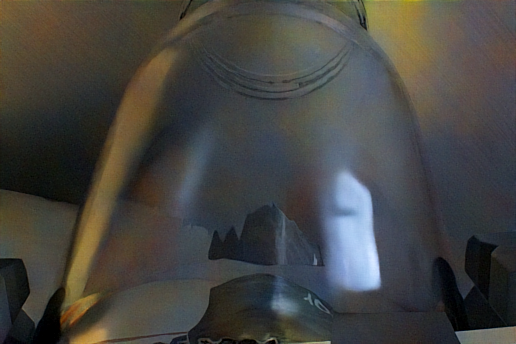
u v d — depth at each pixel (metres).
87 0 0.208
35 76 0.221
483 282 0.102
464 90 0.218
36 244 0.189
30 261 0.184
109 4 0.208
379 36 0.211
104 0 0.208
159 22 0.211
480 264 0.102
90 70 0.219
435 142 0.228
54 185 0.241
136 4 0.208
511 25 0.207
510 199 0.237
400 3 0.205
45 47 0.216
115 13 0.210
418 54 0.213
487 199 0.238
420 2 0.205
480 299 0.106
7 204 0.203
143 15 0.210
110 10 0.209
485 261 0.101
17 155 0.235
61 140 0.232
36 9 0.210
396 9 0.206
